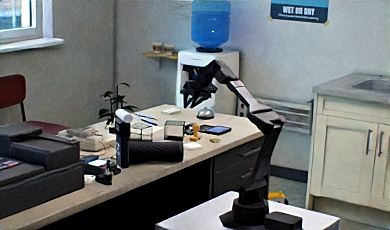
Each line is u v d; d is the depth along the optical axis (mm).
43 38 5368
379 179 4402
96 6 5722
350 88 4434
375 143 4367
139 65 5907
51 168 2412
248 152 3287
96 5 5719
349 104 4411
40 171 2378
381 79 4758
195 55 5187
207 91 2747
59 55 5480
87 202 2436
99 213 3367
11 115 5186
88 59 5757
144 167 2798
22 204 2312
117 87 5582
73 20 5536
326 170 4585
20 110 5250
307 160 5293
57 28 5411
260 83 5362
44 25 5403
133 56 5919
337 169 4544
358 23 4875
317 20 5023
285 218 2577
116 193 2559
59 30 5432
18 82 5001
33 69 5284
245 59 5385
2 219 2249
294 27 5126
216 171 3153
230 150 3221
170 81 5780
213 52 5230
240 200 2630
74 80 5666
